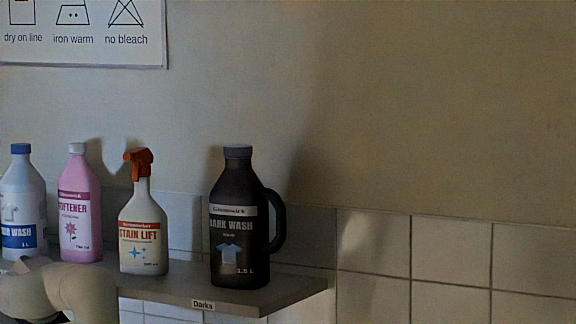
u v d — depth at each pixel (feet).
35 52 8.089
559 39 6.162
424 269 6.740
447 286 6.678
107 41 7.741
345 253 7.002
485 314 6.578
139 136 7.733
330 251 7.055
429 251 6.707
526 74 6.283
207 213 7.499
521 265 6.425
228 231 6.755
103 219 7.968
